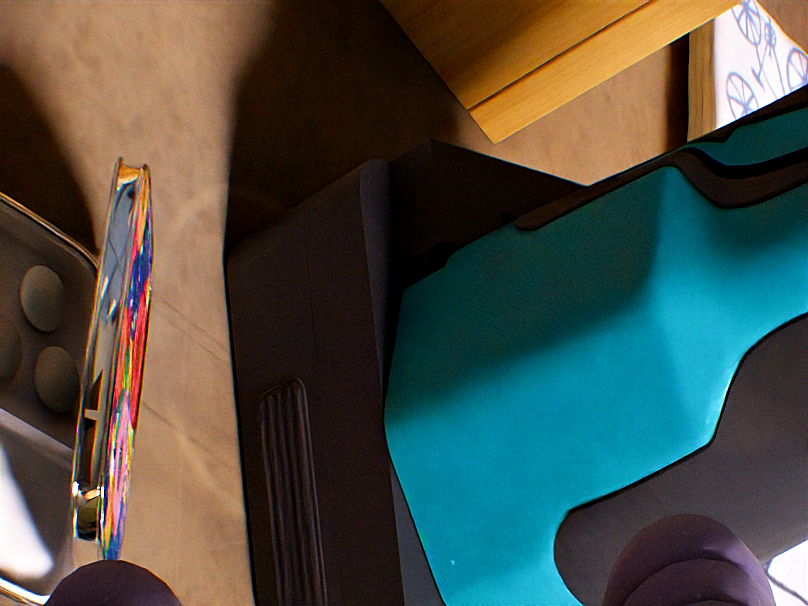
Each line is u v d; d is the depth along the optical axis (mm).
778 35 594
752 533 362
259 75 443
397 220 401
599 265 355
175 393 405
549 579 376
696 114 568
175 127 420
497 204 408
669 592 173
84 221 395
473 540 379
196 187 421
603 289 351
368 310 391
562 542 368
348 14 471
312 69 457
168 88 421
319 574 397
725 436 343
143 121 413
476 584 383
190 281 415
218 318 419
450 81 492
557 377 357
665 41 467
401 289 398
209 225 422
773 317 335
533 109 492
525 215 382
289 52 452
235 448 415
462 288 383
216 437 412
